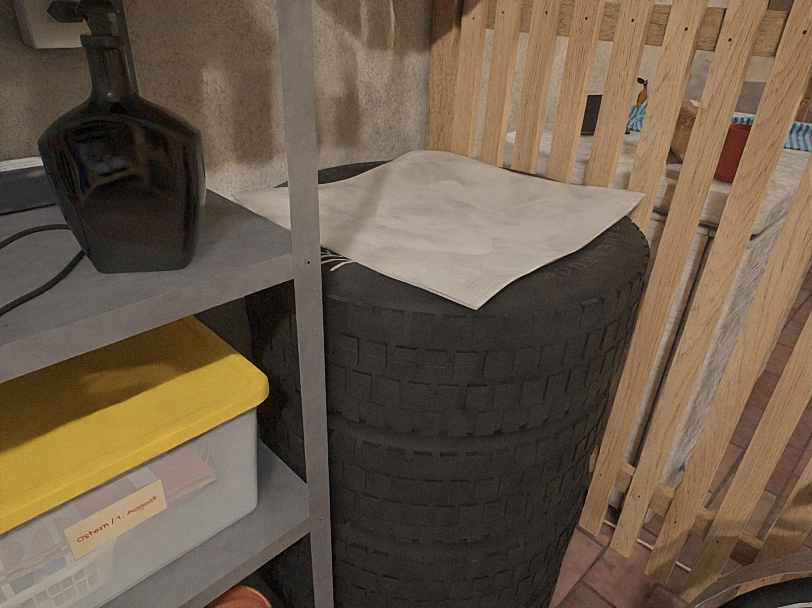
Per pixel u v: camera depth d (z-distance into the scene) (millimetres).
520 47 1438
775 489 1536
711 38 855
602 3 942
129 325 478
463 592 878
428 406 694
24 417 613
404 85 1212
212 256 559
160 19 820
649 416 1275
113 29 774
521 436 766
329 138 1120
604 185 1032
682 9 851
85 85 787
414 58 1202
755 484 1011
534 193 995
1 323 439
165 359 716
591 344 707
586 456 896
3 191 614
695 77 1984
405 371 667
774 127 816
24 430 596
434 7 1171
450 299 621
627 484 1243
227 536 740
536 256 756
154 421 616
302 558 959
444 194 1007
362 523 829
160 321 498
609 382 822
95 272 520
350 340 669
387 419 715
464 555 852
